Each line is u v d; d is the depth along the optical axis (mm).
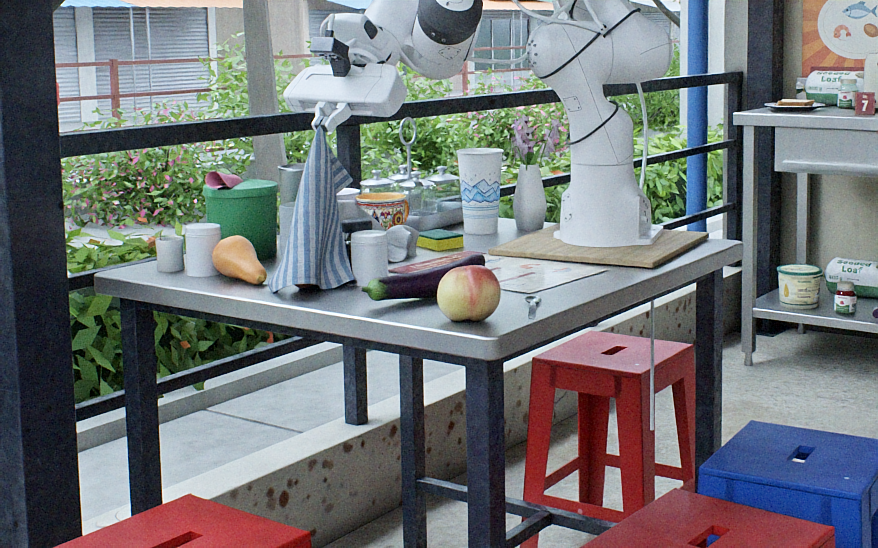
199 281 1907
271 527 1704
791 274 4008
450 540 2724
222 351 4002
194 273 1943
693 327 4244
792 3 4442
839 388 3824
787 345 4335
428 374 4027
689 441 2637
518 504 2486
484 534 1630
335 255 1882
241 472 2545
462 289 1603
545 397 2552
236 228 2043
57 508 1962
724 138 4645
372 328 1656
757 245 4478
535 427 2569
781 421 3514
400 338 1631
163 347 3899
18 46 1855
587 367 2496
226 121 2438
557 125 2366
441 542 2714
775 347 4310
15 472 1919
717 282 2195
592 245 2102
